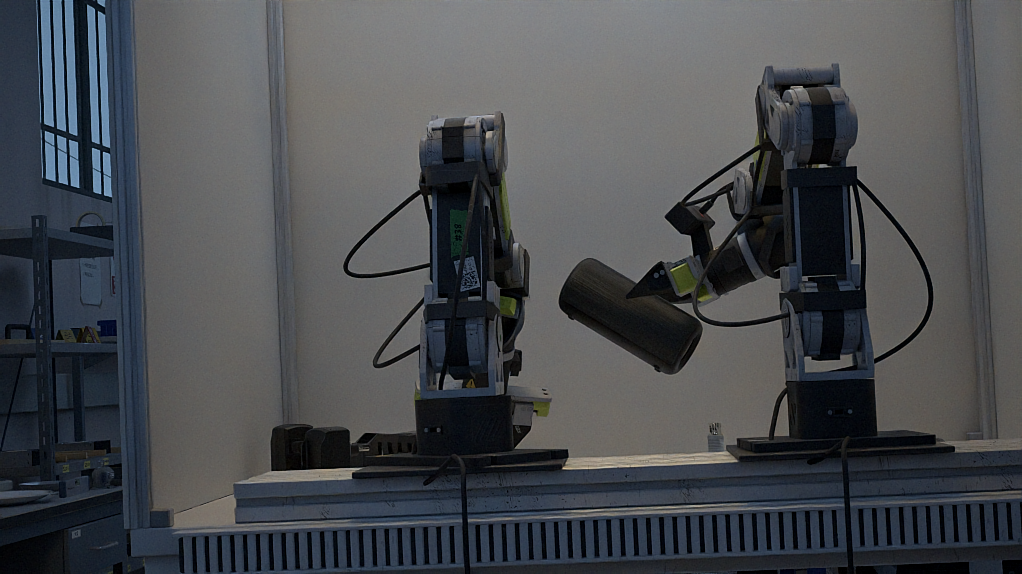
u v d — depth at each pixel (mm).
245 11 2325
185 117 1967
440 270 1771
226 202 2153
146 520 1665
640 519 1605
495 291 1768
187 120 1975
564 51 2460
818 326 1701
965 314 2407
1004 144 2247
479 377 1991
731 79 2443
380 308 2459
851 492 1636
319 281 2467
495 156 1794
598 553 1609
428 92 2469
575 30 2460
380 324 2458
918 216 2417
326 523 1654
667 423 2426
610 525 1610
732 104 2441
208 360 2018
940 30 2427
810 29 2439
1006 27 2202
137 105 1698
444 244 1778
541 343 2443
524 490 1662
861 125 2428
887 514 1594
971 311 2407
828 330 1702
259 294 2324
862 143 2427
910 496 1621
